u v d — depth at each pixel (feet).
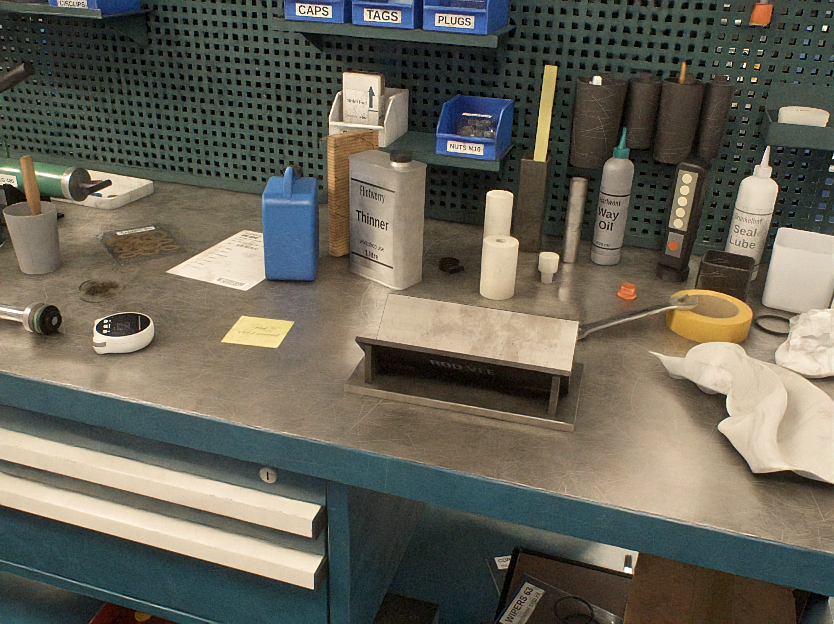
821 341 3.189
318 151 4.847
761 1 3.747
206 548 3.167
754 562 2.399
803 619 4.749
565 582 4.028
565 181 4.470
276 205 3.704
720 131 3.998
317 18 3.979
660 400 3.037
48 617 4.547
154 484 3.096
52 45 5.170
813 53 3.837
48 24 5.029
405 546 3.999
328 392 2.998
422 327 3.179
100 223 4.528
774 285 3.770
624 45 4.141
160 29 4.813
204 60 4.814
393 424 2.823
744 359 2.938
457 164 4.170
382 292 3.828
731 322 3.440
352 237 3.942
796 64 3.879
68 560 3.614
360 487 3.045
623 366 3.264
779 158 4.085
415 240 3.816
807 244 3.907
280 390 2.998
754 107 4.017
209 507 3.053
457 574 4.969
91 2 4.390
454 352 2.830
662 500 2.501
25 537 3.637
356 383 2.997
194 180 5.203
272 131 4.962
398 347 2.870
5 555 3.746
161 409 2.874
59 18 4.987
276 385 3.029
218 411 2.855
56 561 3.645
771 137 3.751
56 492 3.406
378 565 3.523
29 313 3.259
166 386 2.993
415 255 3.855
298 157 4.905
